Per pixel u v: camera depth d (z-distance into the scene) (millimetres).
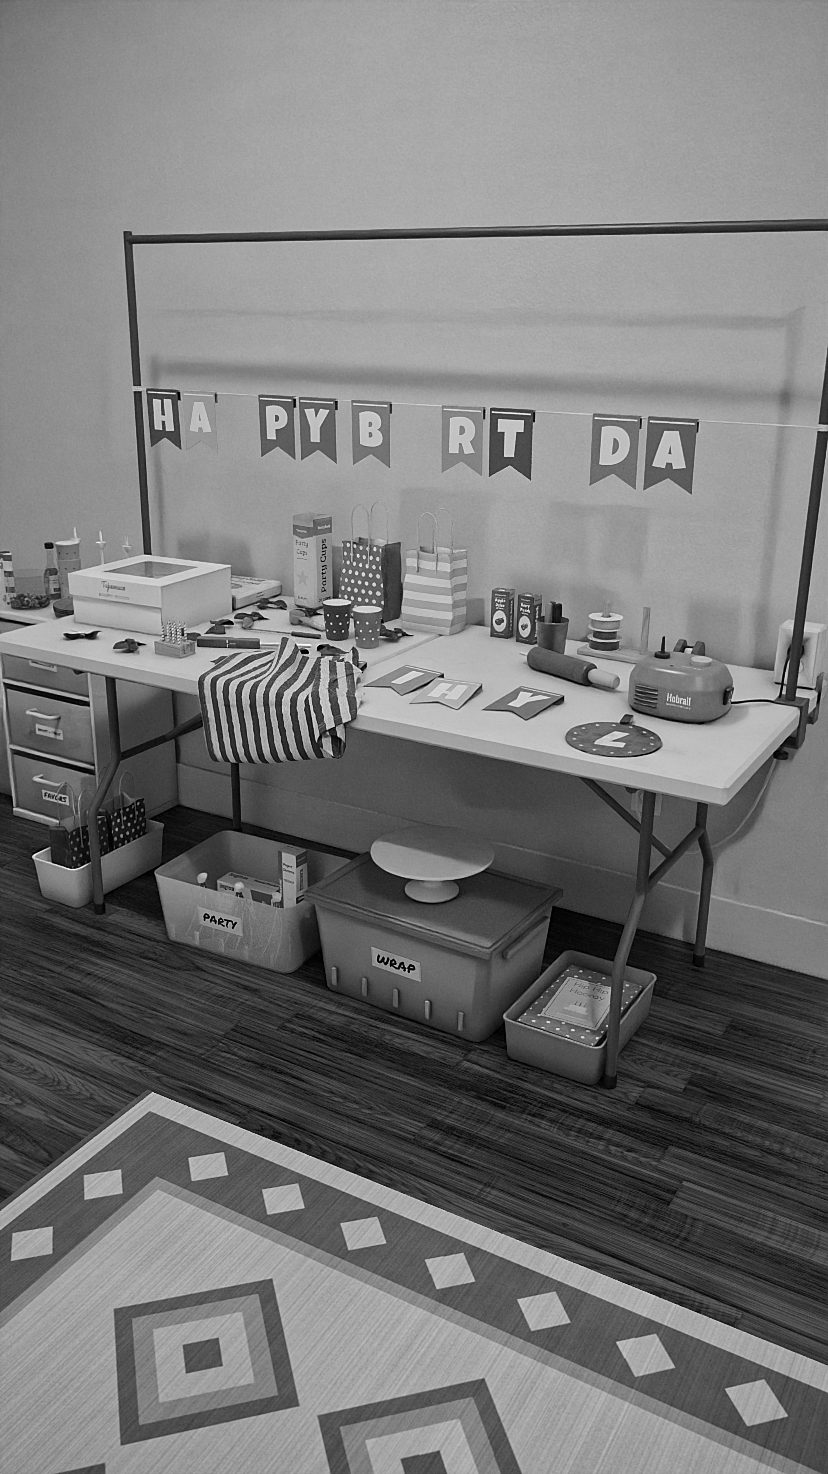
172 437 3140
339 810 3525
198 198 3191
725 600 2773
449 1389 1776
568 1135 2333
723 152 2504
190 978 2861
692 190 2556
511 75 2681
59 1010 2724
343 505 3233
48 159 3409
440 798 3346
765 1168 2250
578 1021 2558
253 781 3677
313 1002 2769
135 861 3335
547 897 2715
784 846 2870
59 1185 2177
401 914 2638
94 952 2970
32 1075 2493
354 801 3507
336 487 3228
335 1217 2110
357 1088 2465
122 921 3122
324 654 2777
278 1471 1648
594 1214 2130
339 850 3547
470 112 2752
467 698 2488
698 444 2702
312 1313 1907
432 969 2609
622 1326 1891
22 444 3781
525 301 2813
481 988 2558
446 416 2716
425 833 2792
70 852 3173
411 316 2973
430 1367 1813
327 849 3553
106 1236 2060
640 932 3101
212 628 2985
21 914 3150
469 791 3290
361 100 2878
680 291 2628
